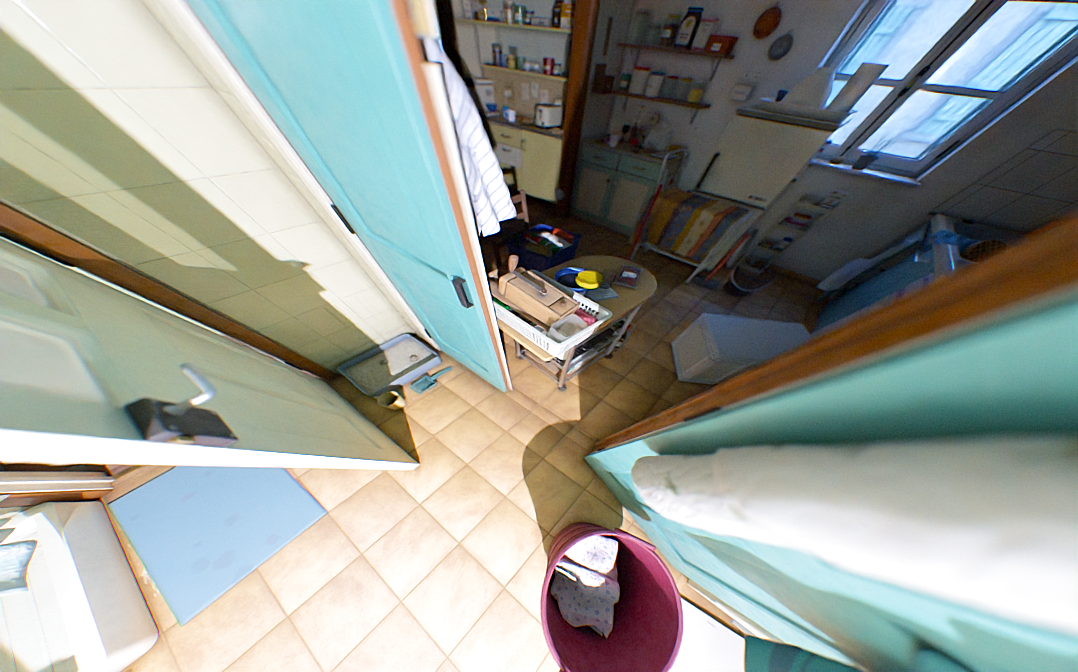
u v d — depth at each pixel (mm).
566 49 2287
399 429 1355
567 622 804
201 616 896
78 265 671
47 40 487
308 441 687
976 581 140
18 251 578
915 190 1788
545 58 2281
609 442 1095
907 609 293
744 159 1770
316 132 535
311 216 936
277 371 1088
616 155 2337
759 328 1496
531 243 1455
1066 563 113
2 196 553
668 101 2041
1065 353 135
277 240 917
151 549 991
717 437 394
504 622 939
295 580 969
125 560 964
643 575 877
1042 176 1495
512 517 1144
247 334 1047
